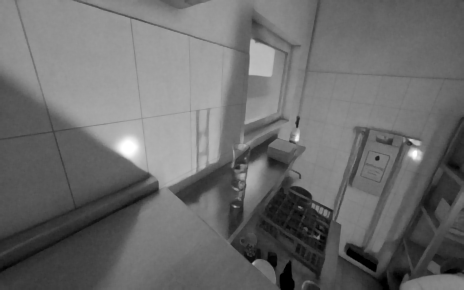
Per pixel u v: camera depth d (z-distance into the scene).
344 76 1.721
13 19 0.295
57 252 0.357
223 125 0.874
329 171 2.001
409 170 1.547
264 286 0.331
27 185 0.355
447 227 1.163
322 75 1.847
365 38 1.566
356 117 1.725
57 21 0.337
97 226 0.421
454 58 1.267
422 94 1.402
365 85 1.628
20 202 0.352
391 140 1.586
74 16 0.354
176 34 0.549
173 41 0.546
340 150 1.881
